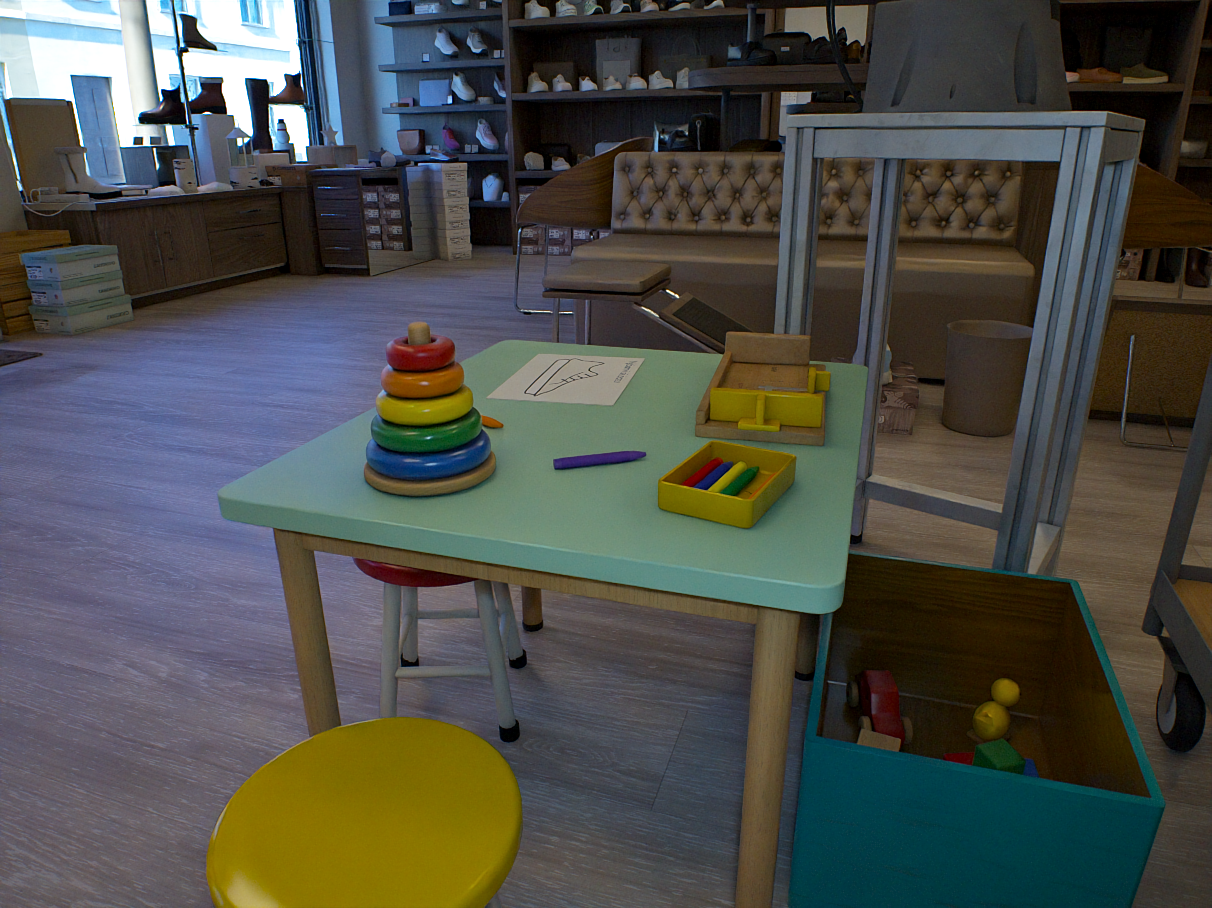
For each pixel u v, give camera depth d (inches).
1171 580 40.85
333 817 23.87
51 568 59.68
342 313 148.82
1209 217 106.42
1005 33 38.96
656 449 30.75
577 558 23.29
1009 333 86.86
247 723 43.57
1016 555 41.74
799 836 31.11
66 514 68.54
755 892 27.01
